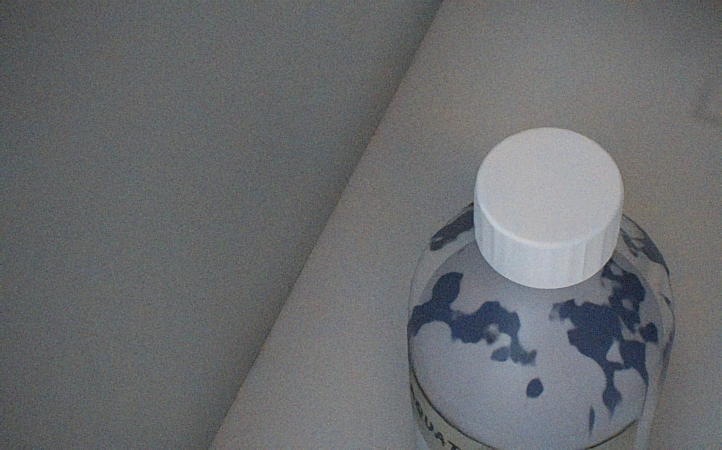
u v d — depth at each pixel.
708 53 0.554
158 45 0.367
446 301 0.398
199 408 0.467
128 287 0.394
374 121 0.537
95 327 0.383
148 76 0.367
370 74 0.517
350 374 0.498
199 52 0.389
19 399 0.358
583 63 0.554
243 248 0.459
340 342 0.504
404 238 0.522
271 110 0.446
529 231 0.365
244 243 0.459
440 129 0.542
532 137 0.378
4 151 0.317
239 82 0.418
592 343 0.389
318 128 0.487
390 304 0.510
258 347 0.499
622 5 0.565
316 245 0.522
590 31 0.560
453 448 0.423
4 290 0.335
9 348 0.346
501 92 0.549
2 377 0.347
